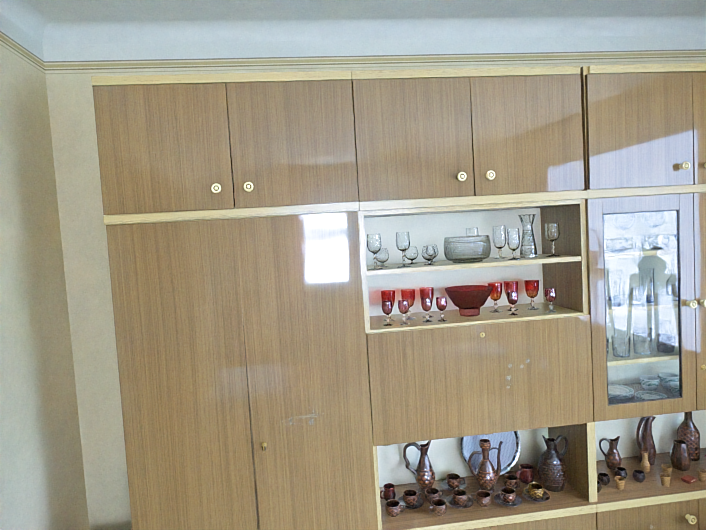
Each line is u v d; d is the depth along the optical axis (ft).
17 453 6.030
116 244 5.770
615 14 8.075
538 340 6.462
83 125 7.489
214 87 5.804
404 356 6.259
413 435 6.331
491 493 7.108
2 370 5.841
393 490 7.068
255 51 7.728
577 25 8.260
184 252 5.867
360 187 6.073
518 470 7.334
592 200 6.444
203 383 5.978
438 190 6.192
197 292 5.910
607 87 6.383
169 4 6.834
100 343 7.694
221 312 5.957
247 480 6.108
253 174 5.912
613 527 6.743
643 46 8.488
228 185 5.884
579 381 6.564
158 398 5.925
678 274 6.670
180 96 5.764
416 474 7.240
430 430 6.354
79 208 7.548
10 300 6.099
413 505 6.889
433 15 7.697
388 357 6.235
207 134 5.823
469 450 7.537
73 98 7.451
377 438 6.276
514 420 6.484
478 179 6.246
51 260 7.191
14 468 5.948
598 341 6.564
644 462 7.443
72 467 7.405
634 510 6.767
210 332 5.955
